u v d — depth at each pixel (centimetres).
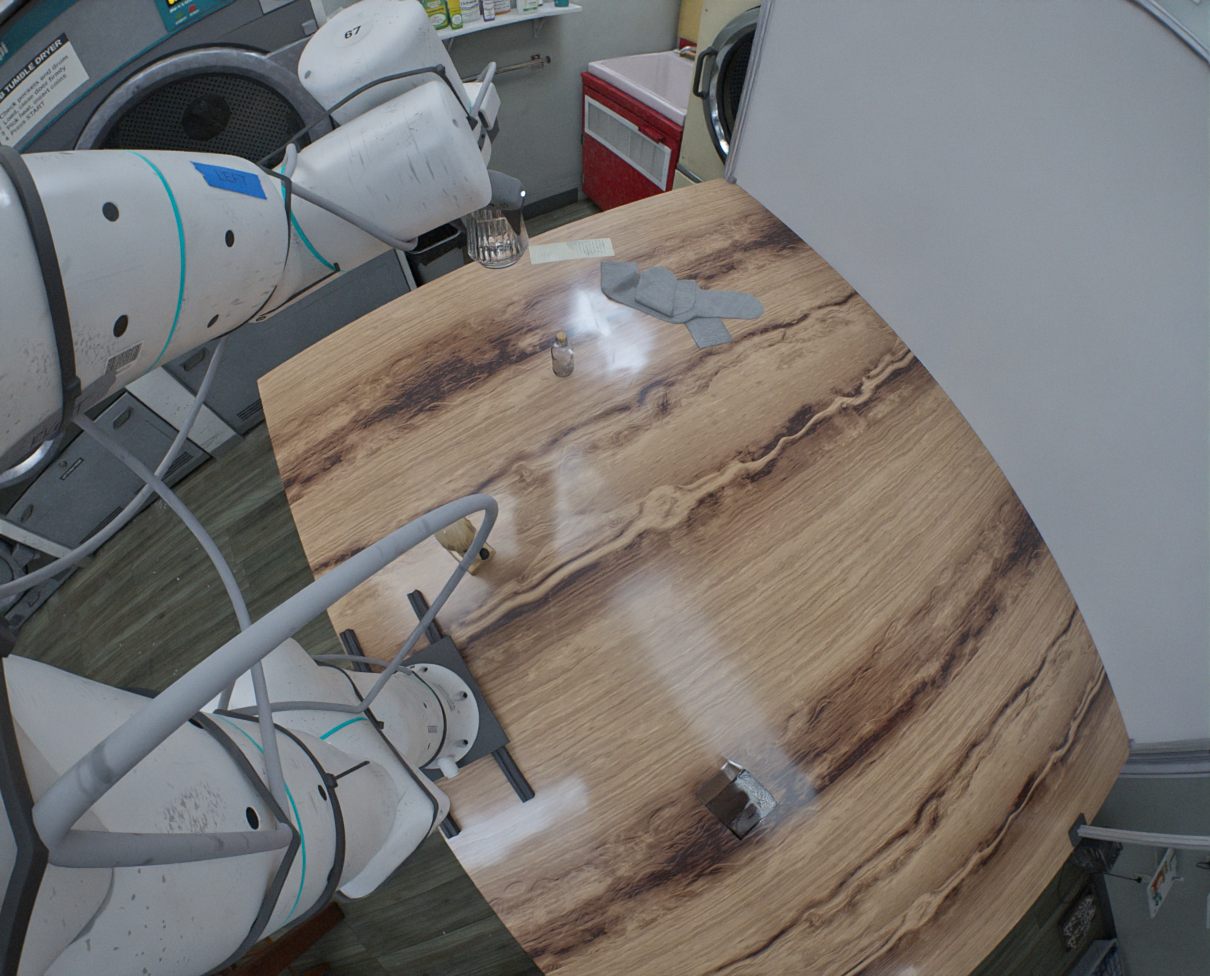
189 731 11.1
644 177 177.9
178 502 19.5
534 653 72.2
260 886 9.8
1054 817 57.0
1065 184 42.0
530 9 118.2
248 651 6.7
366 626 72.9
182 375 139.3
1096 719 63.6
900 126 63.7
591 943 55.4
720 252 102.5
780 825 62.4
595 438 84.9
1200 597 40.5
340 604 74.0
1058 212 46.2
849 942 53.1
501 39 135.3
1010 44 33.8
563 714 69.1
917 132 61.5
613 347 91.8
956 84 47.8
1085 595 70.6
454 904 126.0
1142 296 38.7
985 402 81.6
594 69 157.1
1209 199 18.8
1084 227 43.1
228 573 20.0
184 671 149.3
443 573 76.3
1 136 32.1
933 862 57.4
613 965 53.8
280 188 22.9
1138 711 57.7
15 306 5.7
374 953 115.3
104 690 8.6
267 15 64.1
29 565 131.6
